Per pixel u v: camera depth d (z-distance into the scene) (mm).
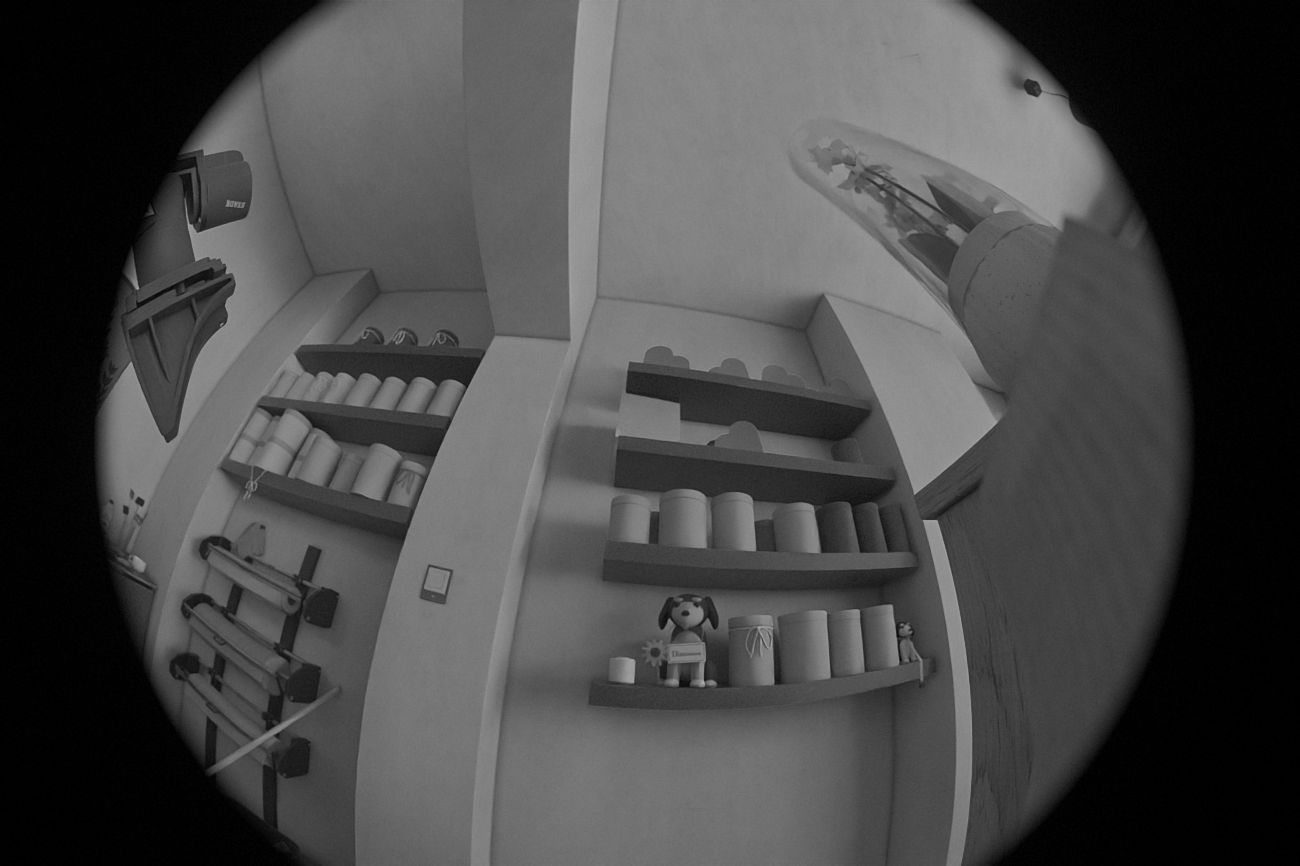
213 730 463
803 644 1023
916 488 1357
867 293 2257
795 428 1905
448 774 682
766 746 1023
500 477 1318
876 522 1322
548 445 1612
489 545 1157
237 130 703
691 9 918
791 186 1733
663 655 1015
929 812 604
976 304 153
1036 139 832
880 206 1701
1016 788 53
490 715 891
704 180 1781
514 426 1465
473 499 1248
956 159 1257
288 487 1107
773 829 798
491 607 1034
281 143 1122
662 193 1873
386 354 1652
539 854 687
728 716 1097
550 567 1383
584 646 1215
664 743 1022
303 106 971
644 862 710
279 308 1857
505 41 657
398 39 853
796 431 1926
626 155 1680
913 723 942
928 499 184
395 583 1013
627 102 1408
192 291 97
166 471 917
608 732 1030
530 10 566
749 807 866
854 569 1182
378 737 691
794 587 1381
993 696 99
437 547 1119
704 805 874
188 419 1117
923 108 1079
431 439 1480
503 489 1290
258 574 896
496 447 1394
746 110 1390
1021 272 112
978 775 80
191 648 650
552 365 1702
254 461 1187
